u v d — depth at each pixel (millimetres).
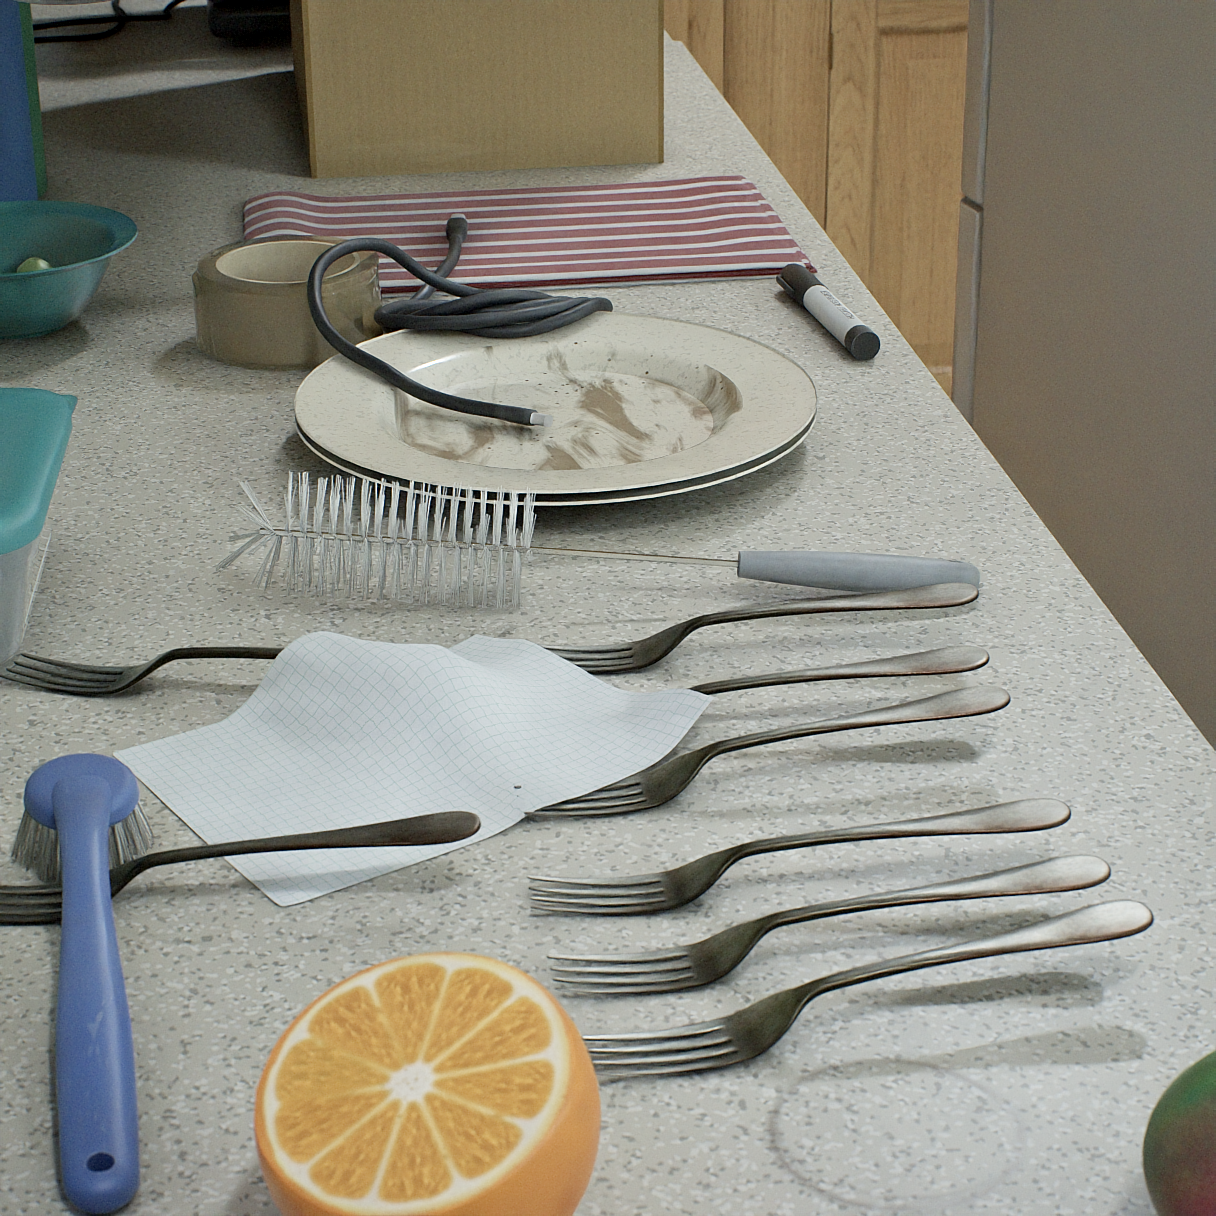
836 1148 854
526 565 1273
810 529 1309
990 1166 845
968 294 2528
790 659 1178
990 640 1194
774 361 1451
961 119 3583
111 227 1610
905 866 1015
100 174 1901
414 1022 788
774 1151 853
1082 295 2304
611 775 1076
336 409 1394
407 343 1485
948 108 3574
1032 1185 836
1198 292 2110
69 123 2031
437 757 1084
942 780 1076
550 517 1326
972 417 2571
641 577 1259
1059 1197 831
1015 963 952
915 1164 846
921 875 1008
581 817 1051
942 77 3556
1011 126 2394
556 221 1766
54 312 1563
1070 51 2266
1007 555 1279
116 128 2016
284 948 966
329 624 1215
